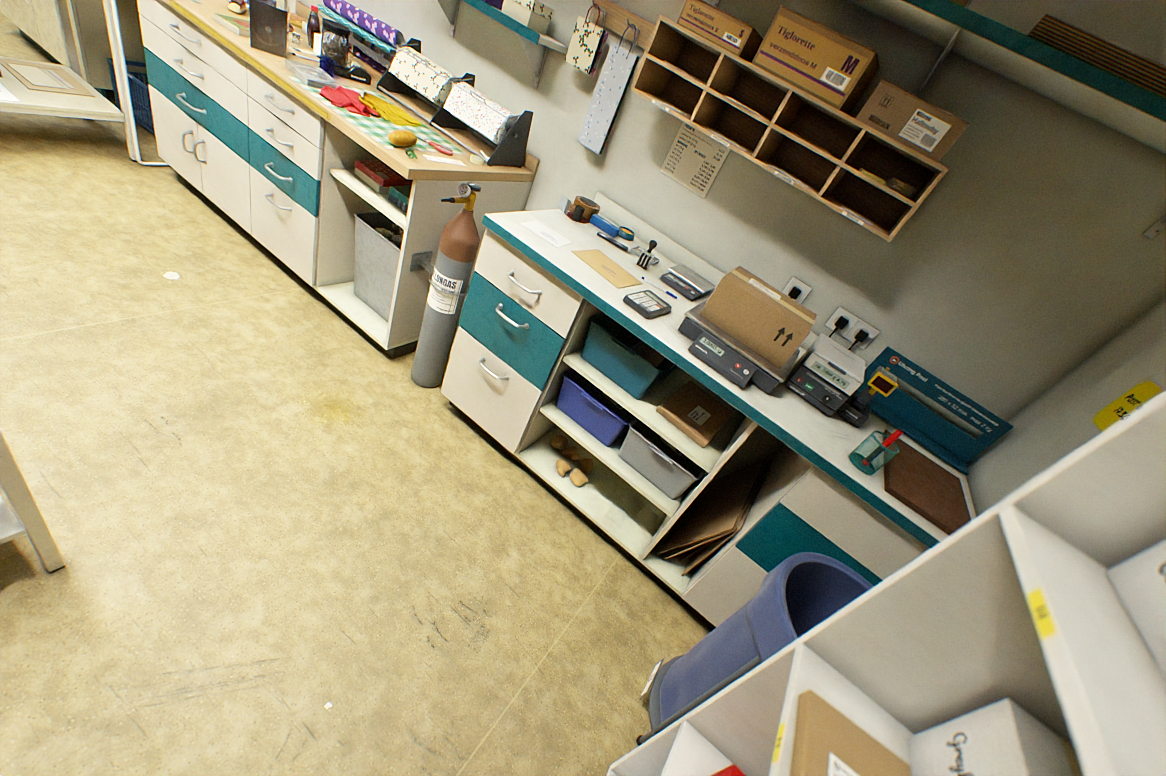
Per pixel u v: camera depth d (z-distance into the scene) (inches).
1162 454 19.53
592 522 77.73
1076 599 18.54
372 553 60.17
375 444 72.39
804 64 54.51
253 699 45.44
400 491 68.26
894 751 28.68
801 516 55.60
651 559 73.00
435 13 85.85
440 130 81.42
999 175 56.68
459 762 48.35
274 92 73.33
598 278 61.20
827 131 63.19
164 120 91.65
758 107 66.10
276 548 56.02
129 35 106.78
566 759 52.39
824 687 30.01
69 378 60.69
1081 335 58.16
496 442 82.53
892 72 58.13
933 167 52.25
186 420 62.96
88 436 56.57
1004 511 22.99
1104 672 15.63
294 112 72.71
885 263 65.51
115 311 70.78
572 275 58.55
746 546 60.95
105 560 48.59
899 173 61.03
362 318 86.58
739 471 83.94
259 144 79.76
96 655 43.26
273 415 68.85
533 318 64.90
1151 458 19.75
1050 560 20.14
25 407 56.06
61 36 104.35
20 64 90.79
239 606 50.39
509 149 80.77
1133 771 12.75
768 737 36.70
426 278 80.82
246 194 86.87
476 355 73.08
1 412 54.63
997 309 61.27
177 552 51.66
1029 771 22.59
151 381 64.97
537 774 50.30
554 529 74.46
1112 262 54.60
